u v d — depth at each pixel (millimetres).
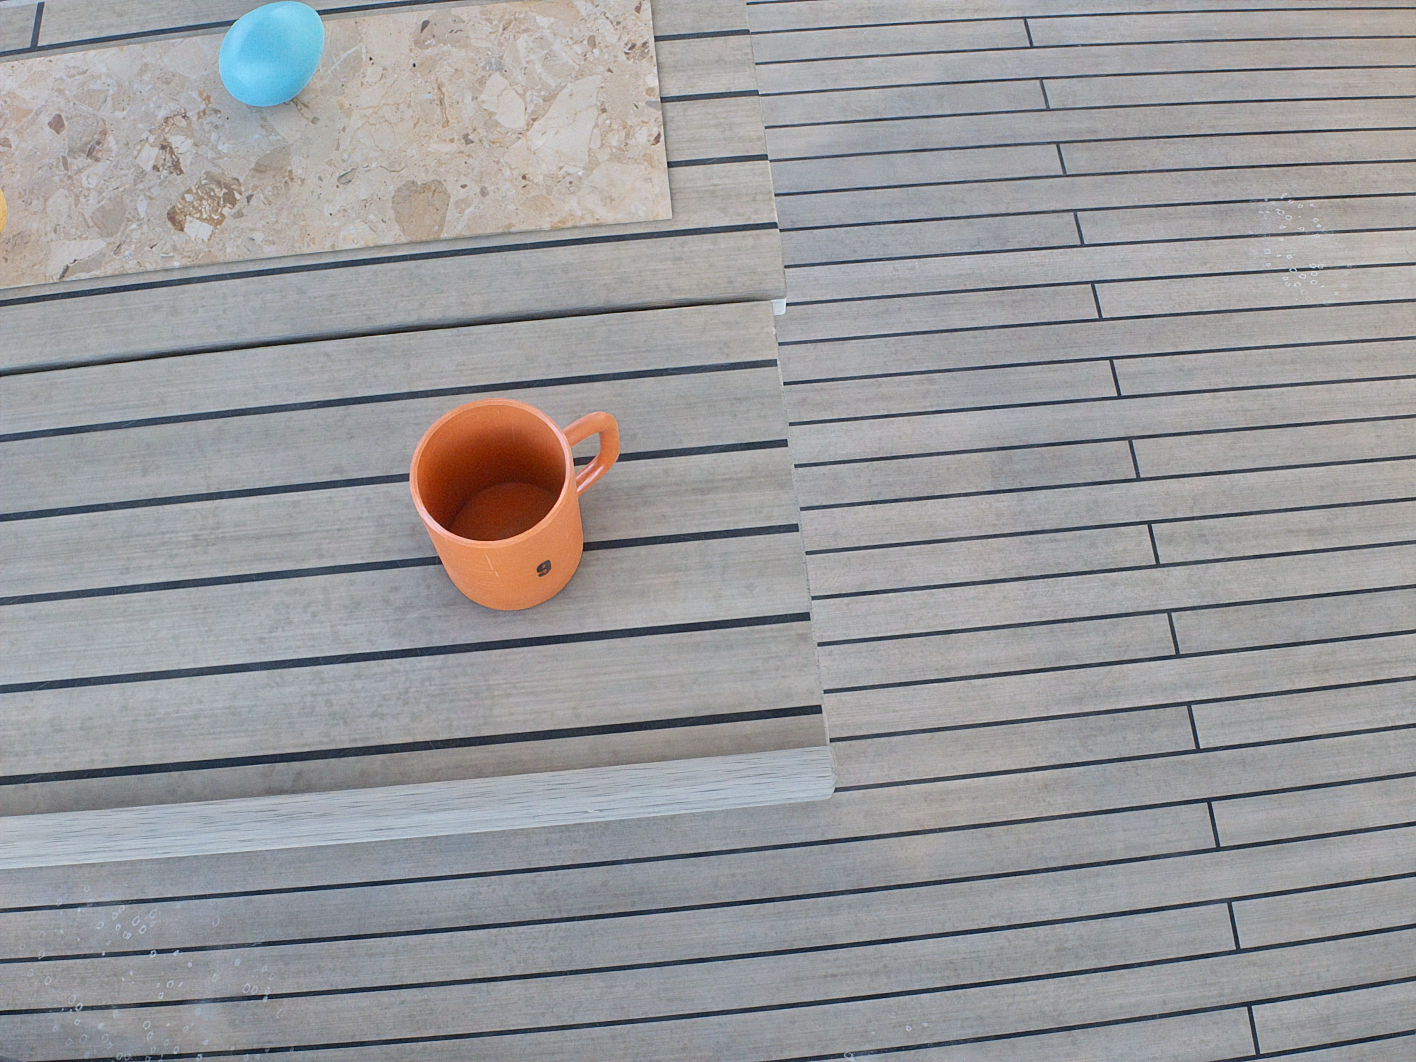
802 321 1759
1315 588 1629
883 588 1629
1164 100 1891
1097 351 1744
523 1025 1453
